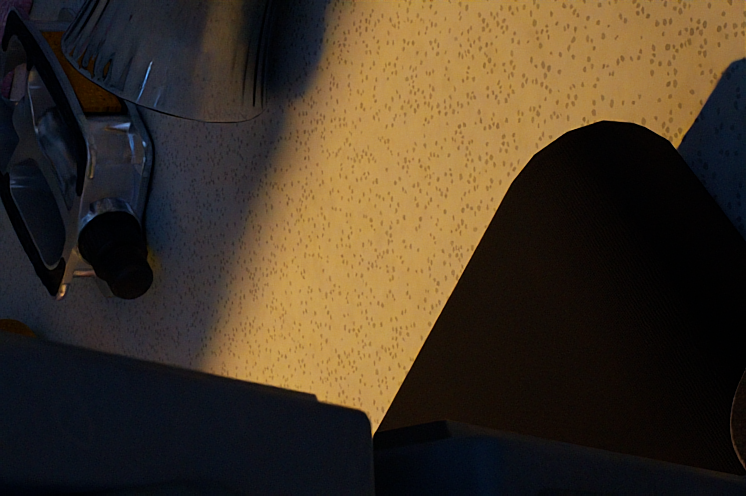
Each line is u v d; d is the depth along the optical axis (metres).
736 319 0.260
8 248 0.669
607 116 0.324
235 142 0.478
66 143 0.561
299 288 0.444
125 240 0.522
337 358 0.426
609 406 0.270
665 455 0.257
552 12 0.339
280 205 0.453
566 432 0.281
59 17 0.596
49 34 0.572
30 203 0.587
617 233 0.275
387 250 0.402
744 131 0.288
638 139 0.288
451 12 0.374
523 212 0.291
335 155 0.425
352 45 0.416
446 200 0.378
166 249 0.524
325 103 0.429
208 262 0.496
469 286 0.307
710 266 0.267
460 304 0.310
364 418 0.051
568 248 0.281
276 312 0.456
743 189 0.289
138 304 0.546
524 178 0.292
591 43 0.328
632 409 0.265
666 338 0.262
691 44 0.300
